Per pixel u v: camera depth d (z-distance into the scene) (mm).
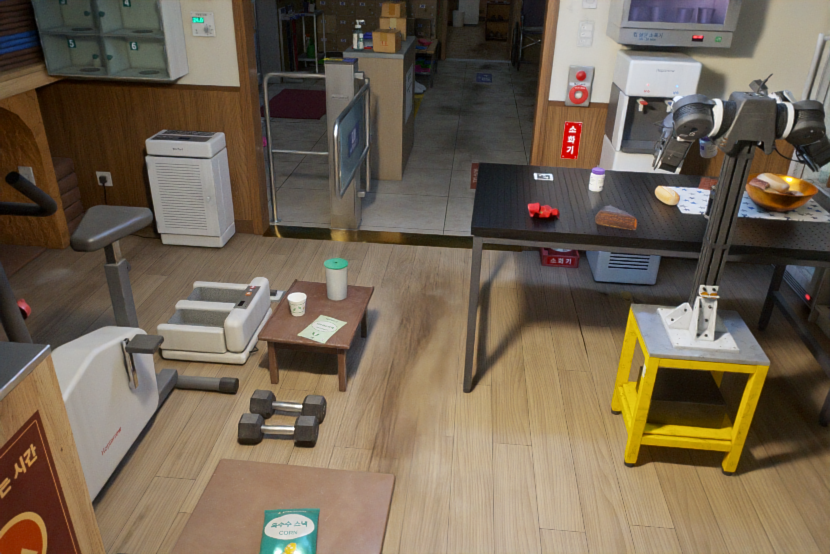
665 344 2110
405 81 4730
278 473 2182
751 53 3271
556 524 2052
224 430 2400
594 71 3375
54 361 1887
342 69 3620
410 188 4752
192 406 2516
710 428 2245
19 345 1402
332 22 9342
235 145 3724
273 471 2189
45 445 1414
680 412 2226
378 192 4661
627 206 2502
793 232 2314
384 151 4801
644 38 2987
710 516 2096
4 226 3672
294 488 2125
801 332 2703
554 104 3463
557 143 3558
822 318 3135
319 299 2793
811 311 3181
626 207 2492
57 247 3703
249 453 2297
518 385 2686
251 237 3921
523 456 2318
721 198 1965
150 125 3715
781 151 3472
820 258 2195
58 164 3712
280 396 2584
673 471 2271
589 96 3400
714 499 2161
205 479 2183
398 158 4816
